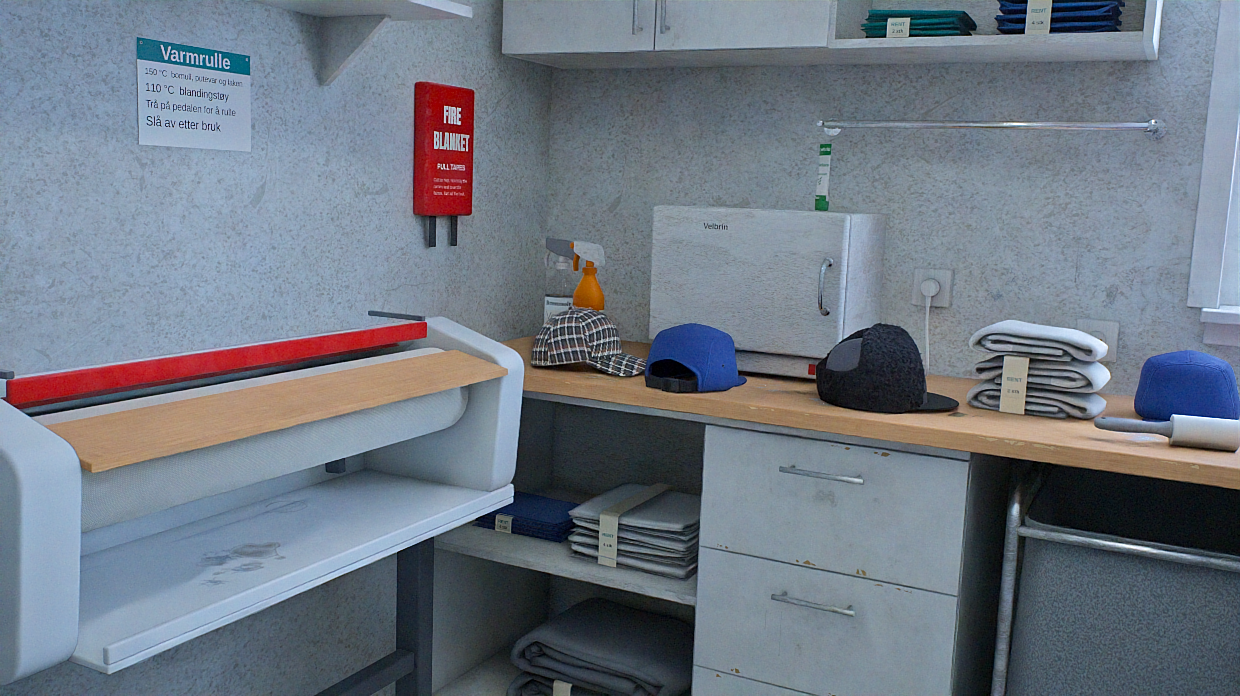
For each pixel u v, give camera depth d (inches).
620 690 94.50
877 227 95.22
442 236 99.60
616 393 86.18
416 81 94.14
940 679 78.37
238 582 62.15
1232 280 91.58
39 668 50.39
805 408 80.33
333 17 82.64
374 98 89.58
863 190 100.07
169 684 76.63
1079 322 91.60
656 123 108.72
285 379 68.03
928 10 86.05
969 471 76.44
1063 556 73.89
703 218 92.41
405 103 93.13
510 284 110.48
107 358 69.57
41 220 64.64
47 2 63.63
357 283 89.96
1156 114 88.62
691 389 84.22
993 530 90.34
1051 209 92.97
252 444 63.02
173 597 59.57
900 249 99.11
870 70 98.63
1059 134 92.06
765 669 84.54
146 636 52.78
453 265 101.54
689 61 101.72
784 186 103.42
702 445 109.76
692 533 92.64
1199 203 87.54
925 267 98.27
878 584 79.69
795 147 102.54
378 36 89.27
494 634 110.84
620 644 99.12
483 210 104.97
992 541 90.46
